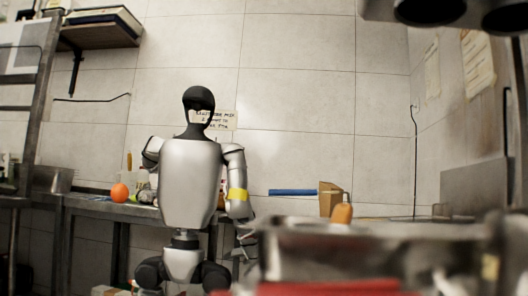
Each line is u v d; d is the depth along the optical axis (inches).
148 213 48.91
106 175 74.02
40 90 49.10
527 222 9.40
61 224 51.64
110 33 70.11
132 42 74.77
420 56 61.21
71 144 76.43
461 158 42.20
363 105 68.97
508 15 19.76
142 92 75.78
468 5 24.06
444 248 13.70
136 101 75.65
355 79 69.96
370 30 71.10
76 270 71.77
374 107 68.62
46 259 73.16
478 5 23.79
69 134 76.90
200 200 40.99
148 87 75.76
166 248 40.86
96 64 78.70
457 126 43.96
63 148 76.60
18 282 72.81
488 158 34.87
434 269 11.65
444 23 22.74
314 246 14.52
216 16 76.22
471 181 32.57
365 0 26.37
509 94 30.36
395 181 65.96
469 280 9.27
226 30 75.33
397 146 66.89
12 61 51.71
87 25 67.11
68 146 76.47
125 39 73.18
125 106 75.85
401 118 67.57
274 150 69.97
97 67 78.53
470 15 25.40
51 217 74.48
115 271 68.92
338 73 70.60
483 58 36.11
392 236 13.60
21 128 79.30
